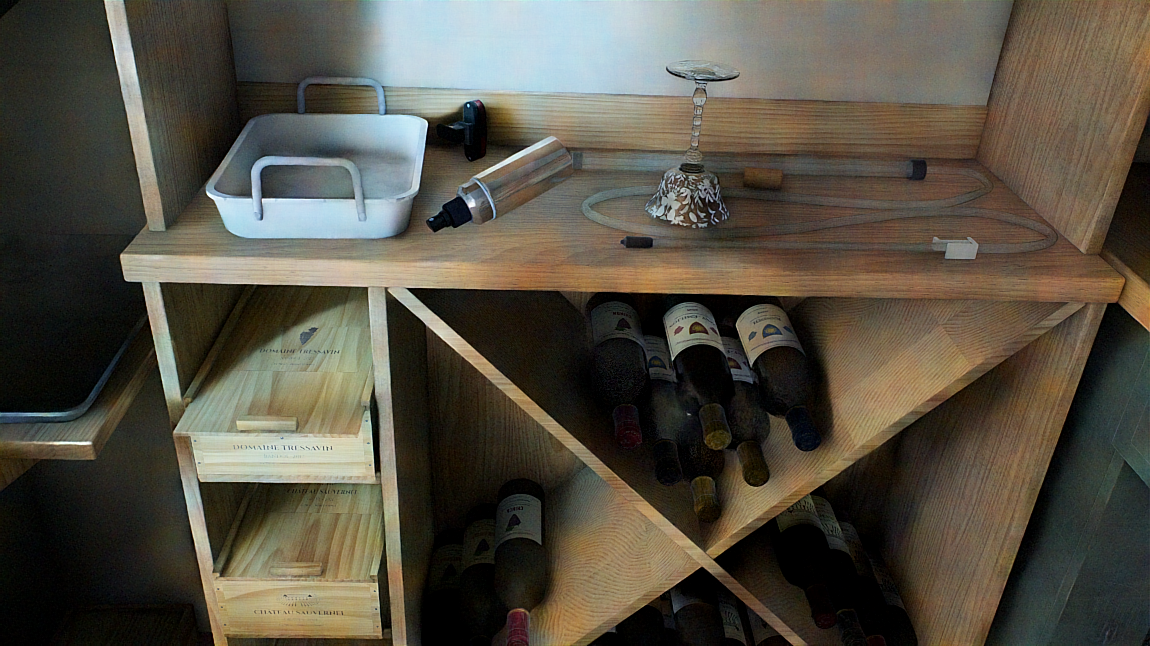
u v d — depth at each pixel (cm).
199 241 95.7
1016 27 117.3
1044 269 98.6
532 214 105.1
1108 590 114.2
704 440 111.5
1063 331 105.7
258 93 119.4
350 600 116.2
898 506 150.8
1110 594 114.5
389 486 109.4
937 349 110.8
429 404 144.2
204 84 107.6
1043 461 110.9
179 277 93.7
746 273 95.7
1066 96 106.1
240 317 117.6
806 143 125.2
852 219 107.8
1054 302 102.6
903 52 120.9
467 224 102.1
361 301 122.4
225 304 116.7
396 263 93.8
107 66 118.4
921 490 142.2
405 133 117.2
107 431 96.2
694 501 116.8
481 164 117.7
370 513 124.8
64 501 151.6
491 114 121.8
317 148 117.0
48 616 155.9
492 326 108.7
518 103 121.2
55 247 126.5
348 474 106.8
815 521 136.6
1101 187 99.3
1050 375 108.1
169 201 97.8
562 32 118.2
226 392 103.6
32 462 101.0
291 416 98.3
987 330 107.0
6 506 142.5
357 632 119.0
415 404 126.1
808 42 119.9
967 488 127.6
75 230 128.9
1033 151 112.8
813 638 128.3
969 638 126.3
